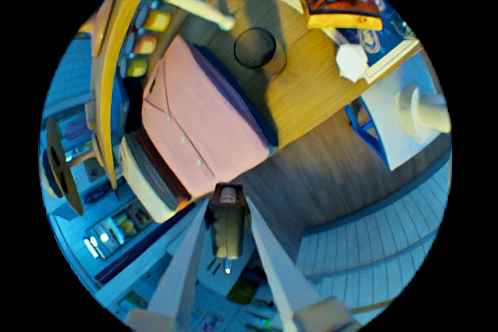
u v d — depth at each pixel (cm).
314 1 10.5
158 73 25.1
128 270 77.0
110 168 33.5
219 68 25.9
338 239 87.9
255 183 137.5
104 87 13.8
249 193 146.0
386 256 41.7
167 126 29.3
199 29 27.4
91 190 115.7
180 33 30.0
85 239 96.9
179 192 40.6
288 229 140.9
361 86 18.3
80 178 80.0
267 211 144.3
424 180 47.5
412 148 22.5
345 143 86.9
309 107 24.7
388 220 61.2
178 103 24.9
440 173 32.2
